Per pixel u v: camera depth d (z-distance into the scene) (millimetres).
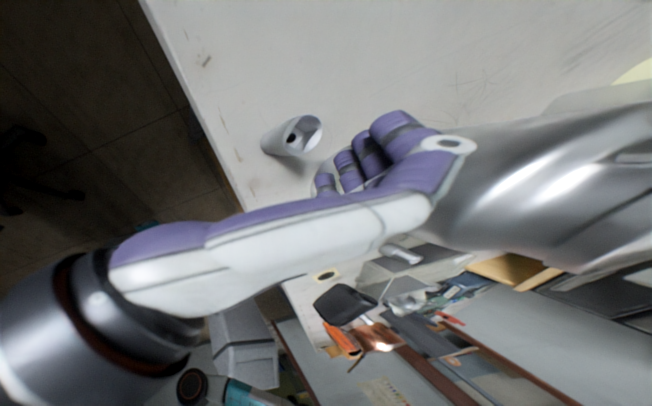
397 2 102
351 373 1672
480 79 138
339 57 115
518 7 112
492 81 140
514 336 643
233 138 138
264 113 129
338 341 478
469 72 133
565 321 501
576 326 488
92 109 603
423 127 60
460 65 129
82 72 540
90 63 530
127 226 957
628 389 469
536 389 1251
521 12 114
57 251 995
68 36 489
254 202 183
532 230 69
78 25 480
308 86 123
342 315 321
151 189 835
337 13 101
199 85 113
